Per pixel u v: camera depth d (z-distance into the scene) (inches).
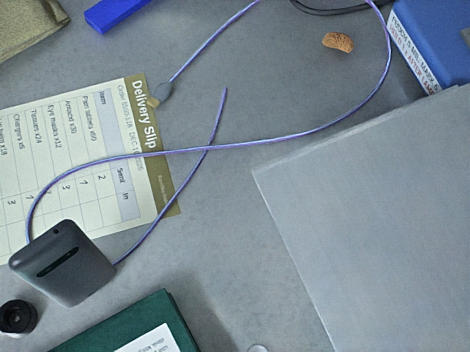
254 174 18.41
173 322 18.37
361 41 22.83
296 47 22.82
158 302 18.60
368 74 22.32
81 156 21.43
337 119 21.54
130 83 22.43
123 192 20.90
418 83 22.12
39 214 20.70
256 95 22.14
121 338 18.24
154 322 18.38
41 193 20.82
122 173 21.15
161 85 21.91
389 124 18.88
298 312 19.30
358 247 17.51
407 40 20.99
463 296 16.93
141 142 21.56
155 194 20.84
